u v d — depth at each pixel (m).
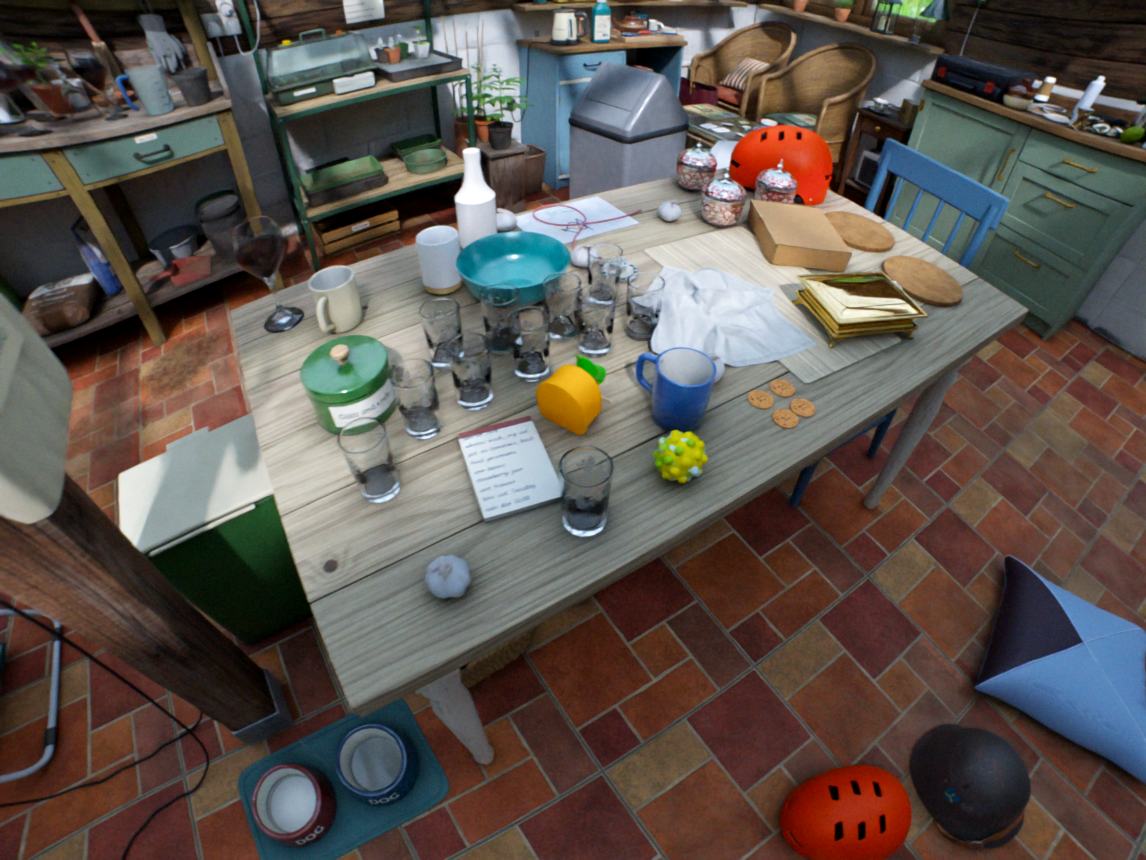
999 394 2.068
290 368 0.888
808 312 1.021
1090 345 2.372
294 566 1.214
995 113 2.095
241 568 1.113
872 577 1.514
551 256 1.040
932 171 1.266
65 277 2.169
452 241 0.960
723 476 0.760
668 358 0.795
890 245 1.221
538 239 1.041
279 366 0.891
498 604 0.629
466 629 0.607
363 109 2.553
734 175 1.401
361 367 0.762
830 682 1.313
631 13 2.700
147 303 2.006
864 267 1.161
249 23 1.962
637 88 1.984
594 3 2.643
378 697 0.552
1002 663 1.229
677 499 0.733
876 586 1.495
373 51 2.373
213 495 1.005
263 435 0.787
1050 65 2.164
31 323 1.820
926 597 1.467
